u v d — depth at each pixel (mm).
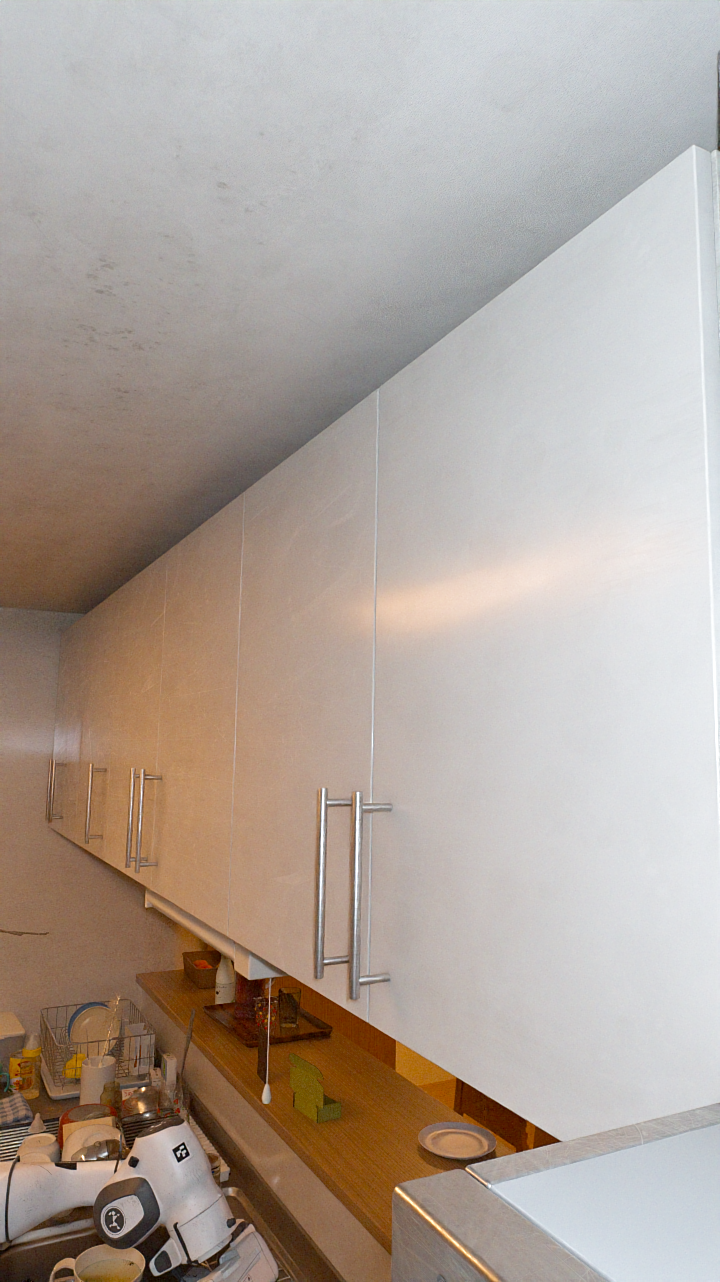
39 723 3054
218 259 866
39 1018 2946
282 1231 1857
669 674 559
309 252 851
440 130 681
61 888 3027
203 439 1368
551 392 691
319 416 1266
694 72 618
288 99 651
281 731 1147
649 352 597
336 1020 4653
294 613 1139
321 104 656
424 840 808
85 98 654
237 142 699
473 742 749
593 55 605
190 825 1484
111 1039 2625
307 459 1141
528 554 701
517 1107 658
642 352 603
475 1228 350
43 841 3016
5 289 930
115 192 764
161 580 1811
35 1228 1851
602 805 603
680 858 539
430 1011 776
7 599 2884
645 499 590
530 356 720
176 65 621
